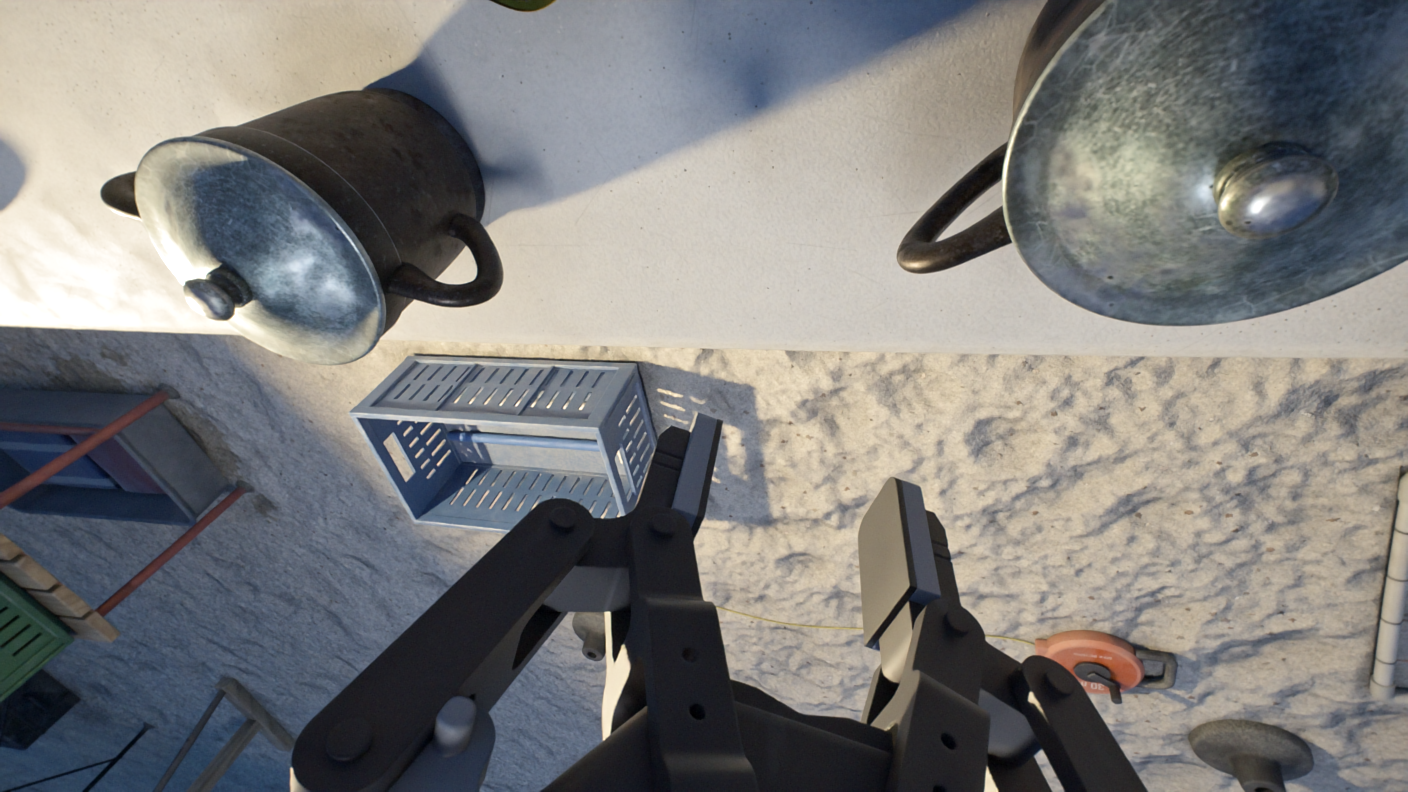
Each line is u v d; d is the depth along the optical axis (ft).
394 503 6.032
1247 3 0.427
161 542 7.600
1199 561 4.093
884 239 0.858
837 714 6.178
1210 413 3.524
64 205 1.216
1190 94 0.443
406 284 0.777
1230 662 4.507
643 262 0.972
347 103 0.833
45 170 1.178
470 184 0.923
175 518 6.325
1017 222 0.536
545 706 7.708
